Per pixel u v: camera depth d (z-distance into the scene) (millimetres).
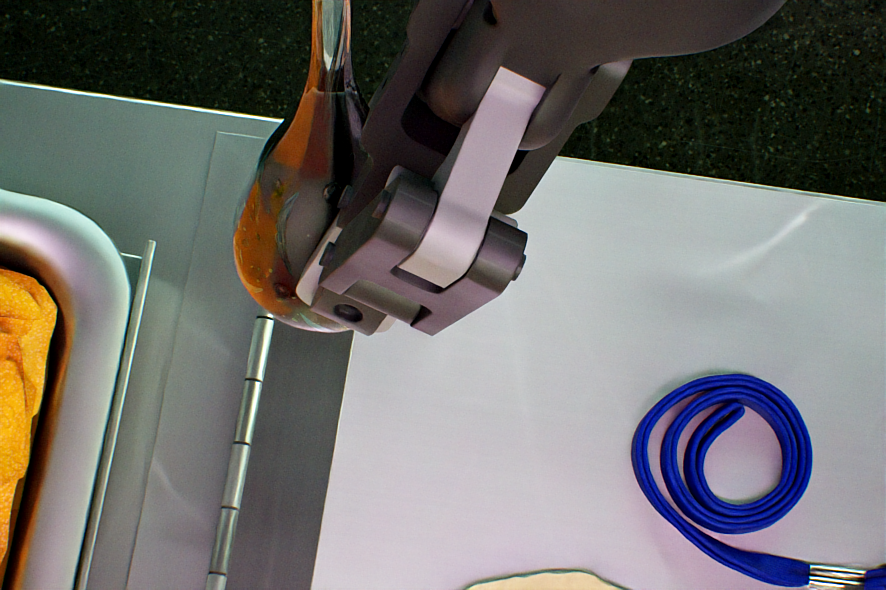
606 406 740
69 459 652
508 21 348
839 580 718
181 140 769
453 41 377
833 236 761
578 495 730
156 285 751
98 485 696
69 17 1769
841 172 1735
